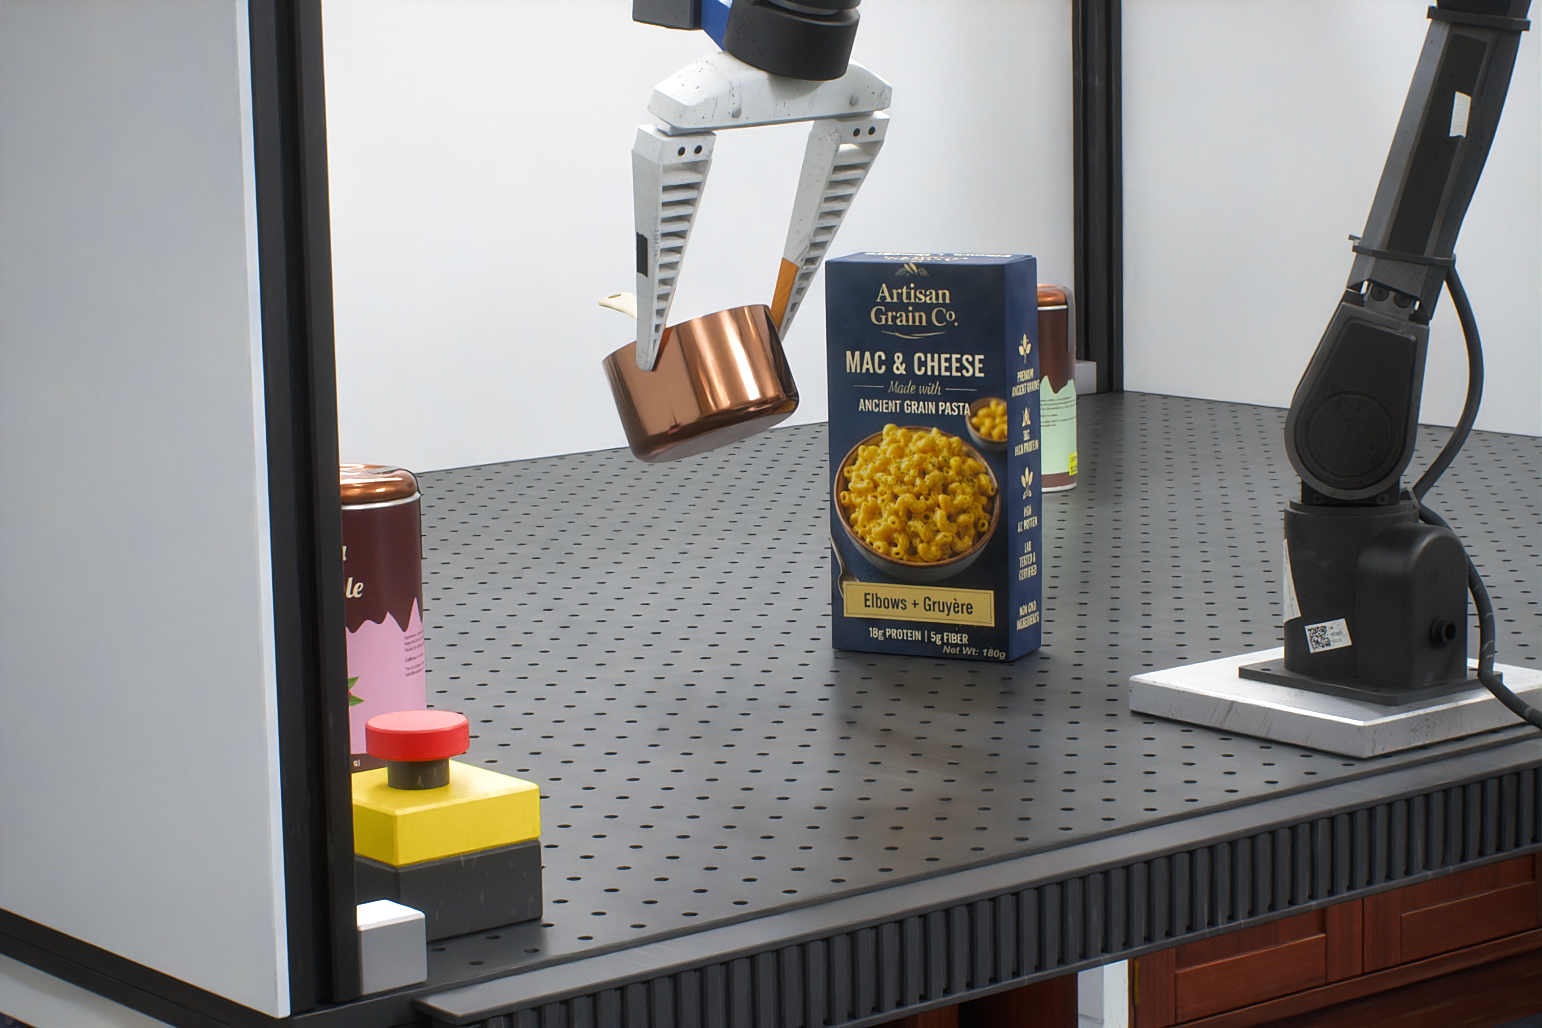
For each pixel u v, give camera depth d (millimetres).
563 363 2735
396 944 1331
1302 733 1699
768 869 1499
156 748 1346
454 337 2671
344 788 1308
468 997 1335
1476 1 1690
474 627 2051
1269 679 1762
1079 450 2713
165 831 1348
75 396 1364
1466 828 1659
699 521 2414
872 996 1443
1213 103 2950
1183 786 1630
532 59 2688
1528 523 2335
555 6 2696
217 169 1266
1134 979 3647
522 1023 1332
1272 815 1586
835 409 1938
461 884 1402
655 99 1749
